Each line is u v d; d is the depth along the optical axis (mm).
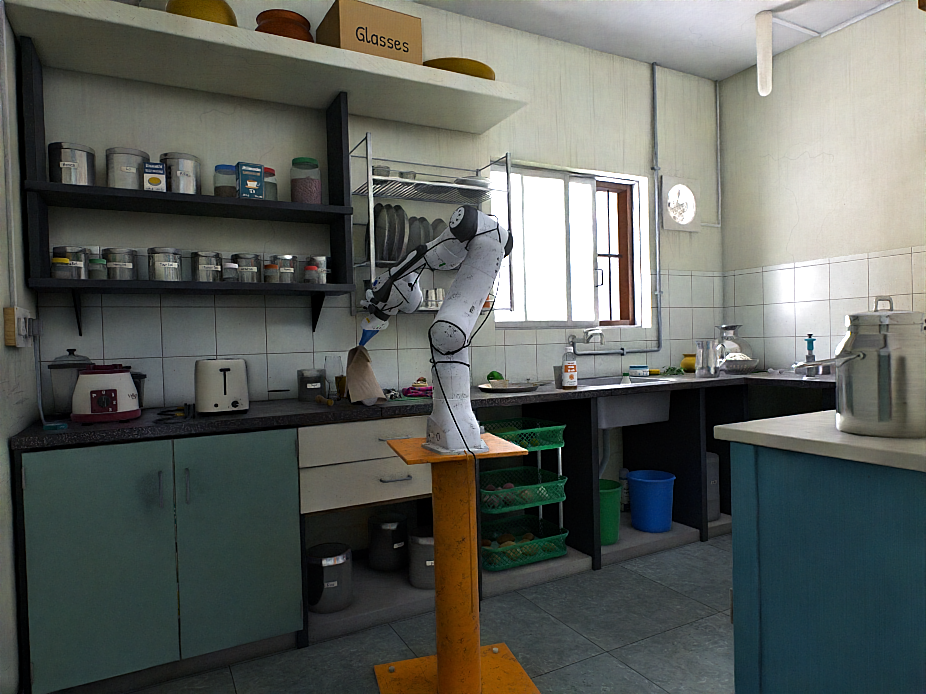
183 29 1985
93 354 2247
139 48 2061
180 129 2389
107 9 1883
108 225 2274
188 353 2400
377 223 2655
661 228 3630
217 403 2009
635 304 3677
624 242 3690
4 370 1660
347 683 1841
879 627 793
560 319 3373
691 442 3034
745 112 3697
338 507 2097
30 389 2010
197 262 2297
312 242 2638
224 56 2135
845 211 3190
